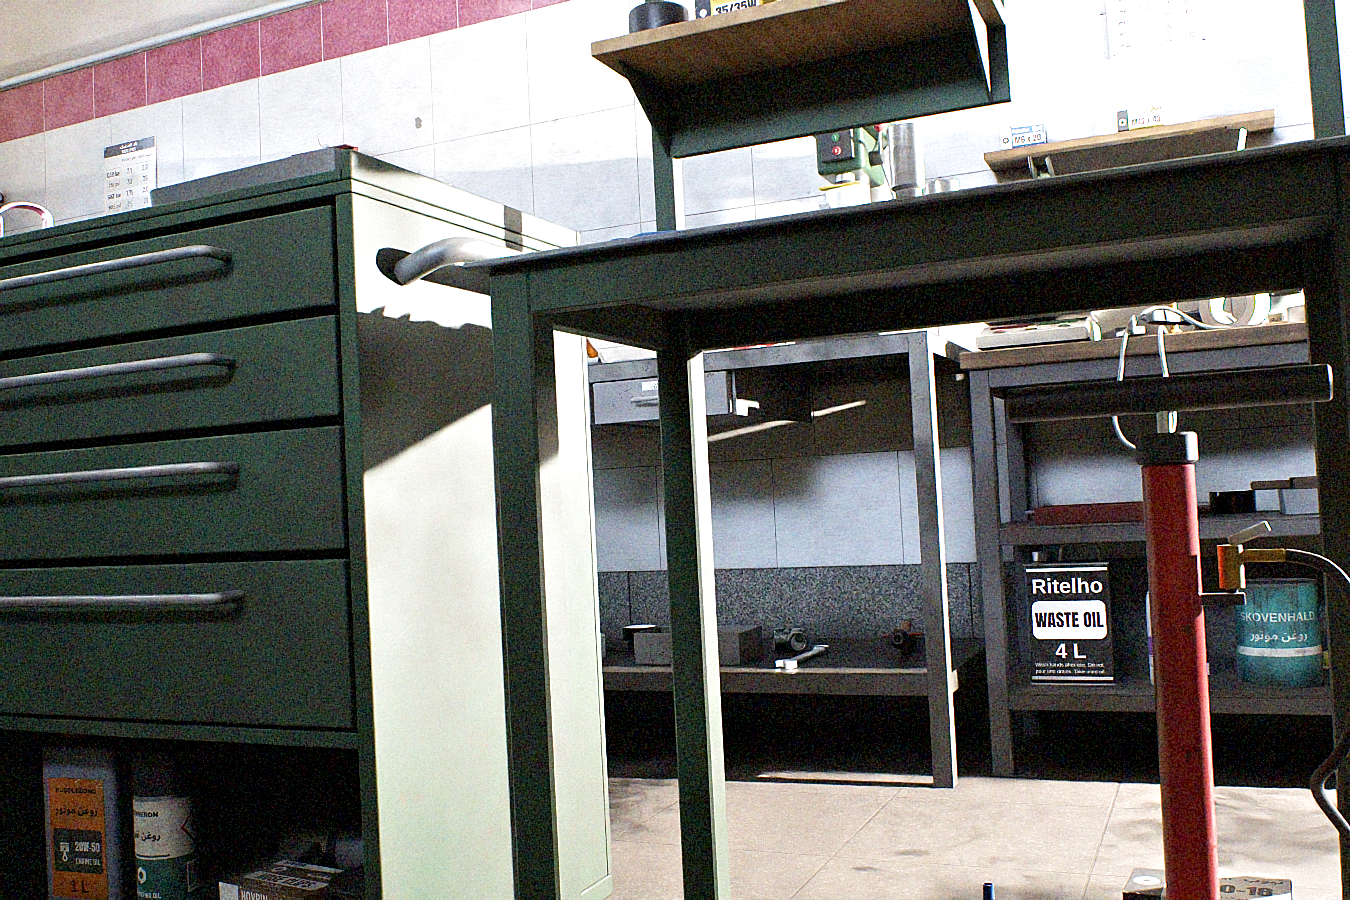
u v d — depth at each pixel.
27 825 1.444
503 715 1.282
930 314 1.231
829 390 3.153
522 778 1.014
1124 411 0.894
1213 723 2.763
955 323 1.225
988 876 1.856
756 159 3.243
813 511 3.166
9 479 1.227
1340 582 0.830
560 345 1.443
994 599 2.492
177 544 1.183
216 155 4.021
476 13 3.611
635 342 1.248
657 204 1.368
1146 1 2.845
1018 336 2.525
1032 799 2.291
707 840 1.301
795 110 1.303
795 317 1.289
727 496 3.265
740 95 1.329
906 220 0.888
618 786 2.575
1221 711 2.314
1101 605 2.501
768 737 3.012
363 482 1.098
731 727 3.166
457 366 1.245
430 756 1.162
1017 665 2.832
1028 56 2.958
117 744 1.394
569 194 3.474
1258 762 2.473
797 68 1.302
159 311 1.197
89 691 1.230
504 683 1.288
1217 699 2.317
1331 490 1.064
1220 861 1.860
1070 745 2.735
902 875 1.885
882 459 3.094
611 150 3.421
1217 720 2.759
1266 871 1.799
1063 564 2.532
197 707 1.170
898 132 0.910
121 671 1.212
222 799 1.720
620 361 2.746
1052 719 2.908
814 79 1.294
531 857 1.010
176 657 1.182
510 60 3.560
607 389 2.726
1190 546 0.869
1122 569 2.849
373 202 1.135
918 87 1.249
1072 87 2.915
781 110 1.309
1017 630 2.945
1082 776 2.445
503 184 3.564
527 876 1.011
